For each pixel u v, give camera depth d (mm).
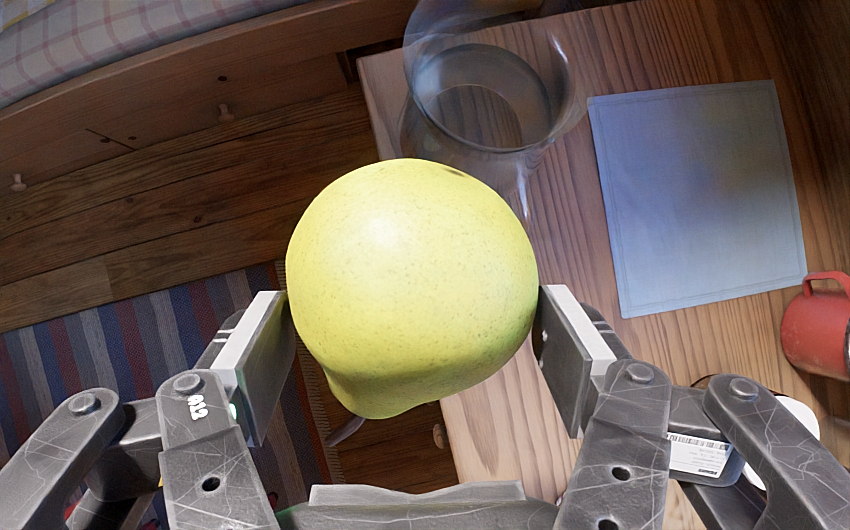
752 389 76
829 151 385
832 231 395
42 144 849
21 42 653
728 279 394
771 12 392
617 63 392
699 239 393
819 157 399
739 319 395
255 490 55
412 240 94
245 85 890
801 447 64
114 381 1060
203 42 702
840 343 321
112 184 1058
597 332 99
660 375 83
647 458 59
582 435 99
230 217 1062
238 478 57
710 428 76
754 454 66
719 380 81
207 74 800
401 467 1073
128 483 78
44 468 62
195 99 886
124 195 1059
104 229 1059
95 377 1060
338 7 707
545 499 396
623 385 81
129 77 727
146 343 1060
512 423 395
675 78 392
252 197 1062
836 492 55
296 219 1063
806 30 368
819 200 395
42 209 1057
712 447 77
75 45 657
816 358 352
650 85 392
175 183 1060
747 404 74
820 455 62
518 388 394
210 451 61
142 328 1059
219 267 1063
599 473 57
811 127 399
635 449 61
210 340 1061
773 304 396
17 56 651
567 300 112
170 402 78
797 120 394
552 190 393
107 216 1059
